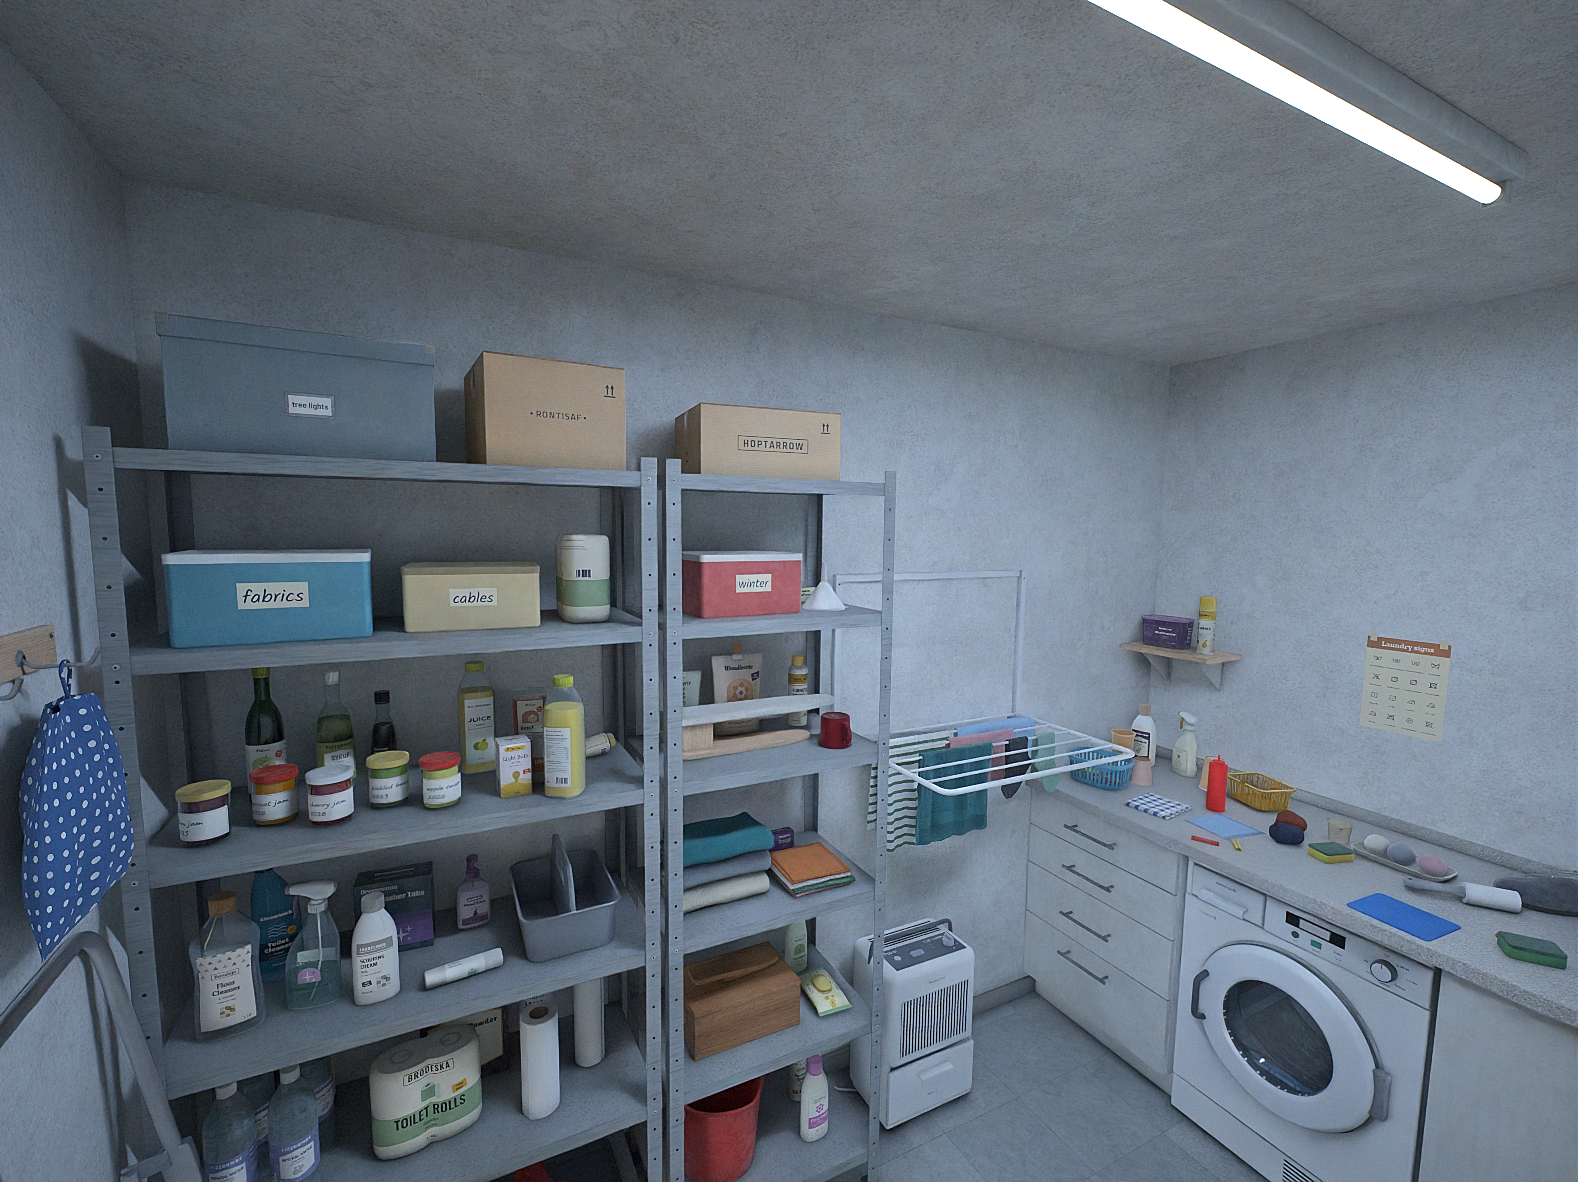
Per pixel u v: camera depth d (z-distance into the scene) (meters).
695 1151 1.813
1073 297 2.000
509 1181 1.826
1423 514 2.130
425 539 1.663
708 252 1.701
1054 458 2.586
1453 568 2.072
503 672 1.772
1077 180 1.328
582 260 1.762
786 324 2.040
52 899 0.875
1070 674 2.735
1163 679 2.909
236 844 1.254
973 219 1.501
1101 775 2.633
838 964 2.347
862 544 2.233
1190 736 2.667
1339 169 1.276
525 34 0.948
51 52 0.997
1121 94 1.064
